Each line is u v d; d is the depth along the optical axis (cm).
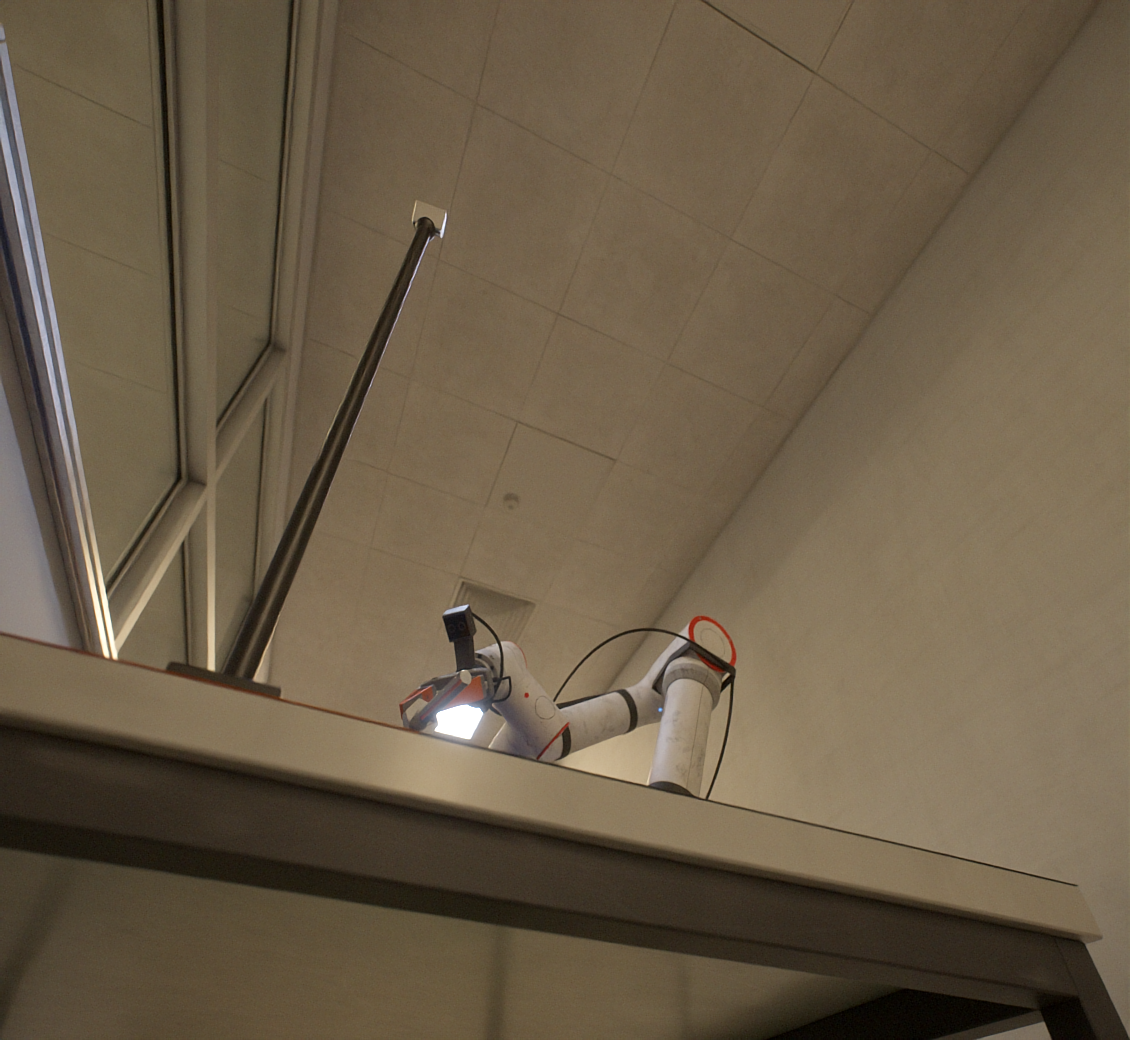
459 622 94.8
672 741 106.5
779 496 329.2
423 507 369.0
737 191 257.8
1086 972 44.8
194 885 40.7
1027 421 203.1
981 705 193.3
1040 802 170.3
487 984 55.7
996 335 223.3
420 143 247.4
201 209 159.5
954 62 229.5
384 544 388.7
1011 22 222.1
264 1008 62.1
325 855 29.9
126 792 28.3
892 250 272.5
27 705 27.9
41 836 27.1
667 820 37.5
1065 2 218.5
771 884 38.8
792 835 40.6
